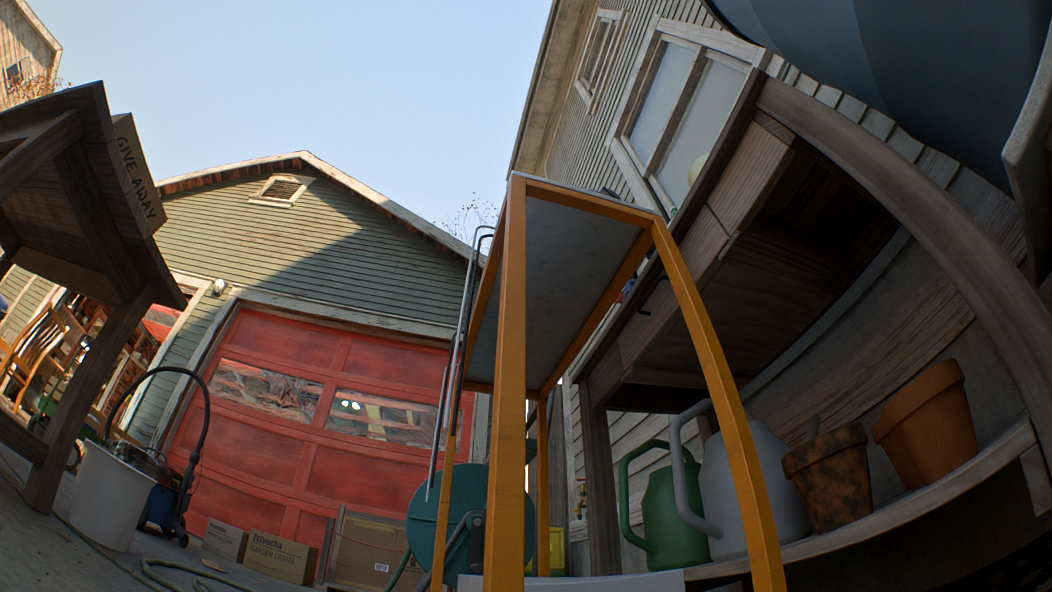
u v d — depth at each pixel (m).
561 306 0.834
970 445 0.142
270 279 3.085
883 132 0.545
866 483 0.267
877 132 0.565
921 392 0.209
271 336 2.811
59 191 0.454
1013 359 0.086
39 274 0.566
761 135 0.455
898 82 0.223
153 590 0.329
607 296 0.774
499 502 0.237
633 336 0.809
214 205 3.595
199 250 3.064
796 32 0.368
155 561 0.493
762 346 0.750
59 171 0.333
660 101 2.133
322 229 3.754
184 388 2.074
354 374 2.801
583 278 0.767
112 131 0.413
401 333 3.092
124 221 0.562
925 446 0.191
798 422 0.741
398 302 3.306
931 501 0.133
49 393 0.876
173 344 2.291
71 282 0.623
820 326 0.750
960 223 0.149
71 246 0.605
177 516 0.976
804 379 0.774
